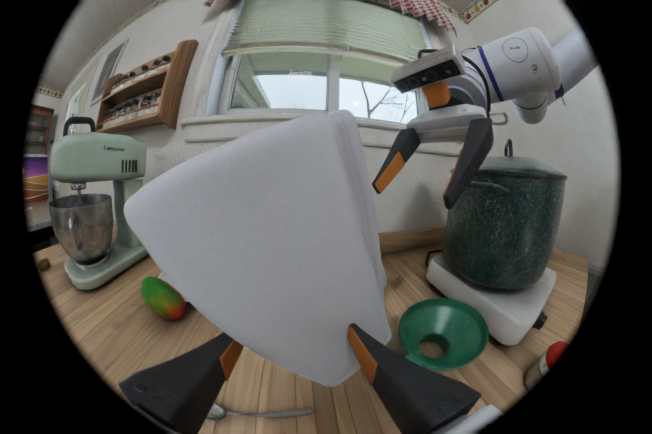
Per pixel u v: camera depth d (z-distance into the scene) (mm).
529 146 374
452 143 518
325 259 80
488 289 153
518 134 435
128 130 387
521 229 117
